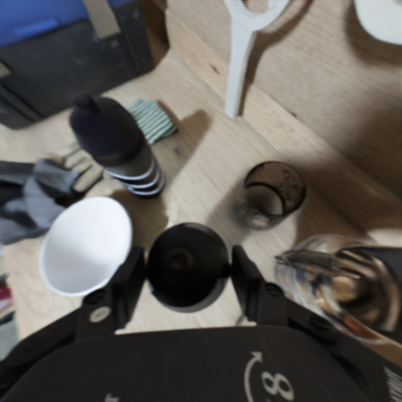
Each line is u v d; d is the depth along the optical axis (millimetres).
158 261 118
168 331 59
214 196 321
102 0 321
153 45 502
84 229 293
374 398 57
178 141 372
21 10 289
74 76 380
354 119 227
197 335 58
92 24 338
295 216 300
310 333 74
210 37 364
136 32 382
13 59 320
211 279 114
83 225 292
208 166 345
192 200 320
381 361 67
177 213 313
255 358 51
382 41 177
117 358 51
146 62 437
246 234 293
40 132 401
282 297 84
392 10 123
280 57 263
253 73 319
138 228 306
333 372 50
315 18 208
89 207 283
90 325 67
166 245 122
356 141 239
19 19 294
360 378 64
